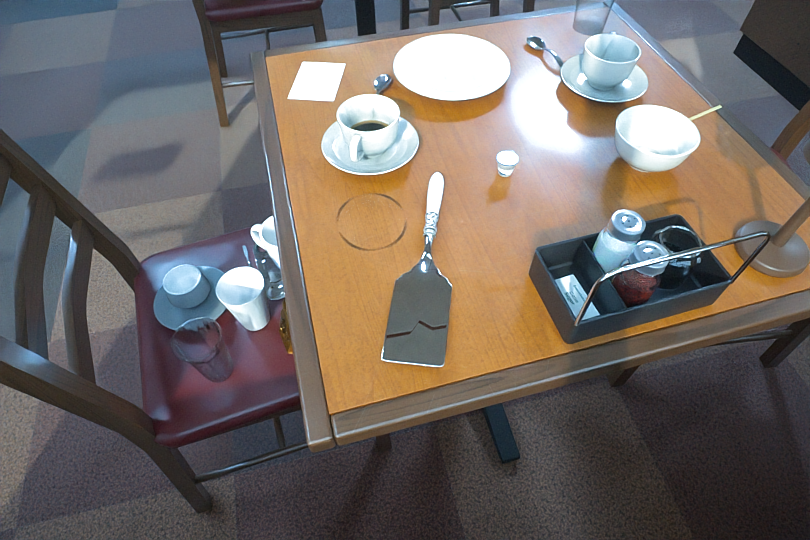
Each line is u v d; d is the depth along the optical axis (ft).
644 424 4.186
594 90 2.777
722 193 2.342
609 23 3.261
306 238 2.196
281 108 2.745
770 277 2.056
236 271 2.854
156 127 6.549
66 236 5.452
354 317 1.958
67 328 2.401
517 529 3.727
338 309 1.980
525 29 3.220
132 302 4.939
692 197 2.328
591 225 2.229
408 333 1.865
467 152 2.521
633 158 2.299
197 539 3.698
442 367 1.830
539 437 4.131
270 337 2.988
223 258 3.337
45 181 2.583
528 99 2.778
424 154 2.514
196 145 6.328
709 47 7.607
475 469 3.985
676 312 1.921
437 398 1.760
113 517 3.788
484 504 3.831
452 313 1.965
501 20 3.287
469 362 1.841
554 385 1.843
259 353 2.924
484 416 4.173
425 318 1.913
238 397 2.766
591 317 1.934
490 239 2.185
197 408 2.728
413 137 2.501
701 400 4.304
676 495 3.855
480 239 2.186
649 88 2.835
